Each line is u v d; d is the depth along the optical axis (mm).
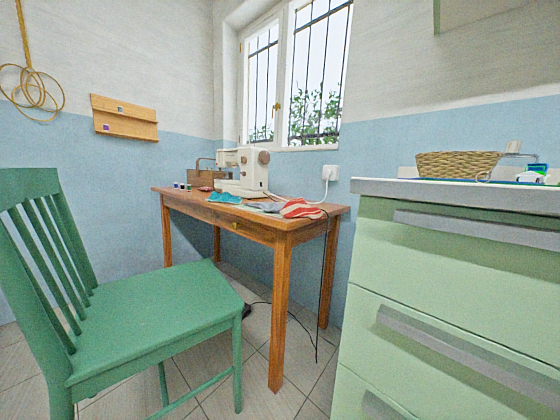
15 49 917
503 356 305
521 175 446
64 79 1044
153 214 1482
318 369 873
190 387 773
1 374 785
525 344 288
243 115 1697
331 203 1044
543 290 271
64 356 383
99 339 474
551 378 275
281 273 666
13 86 928
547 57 567
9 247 315
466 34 667
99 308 576
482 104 660
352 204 993
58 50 1013
